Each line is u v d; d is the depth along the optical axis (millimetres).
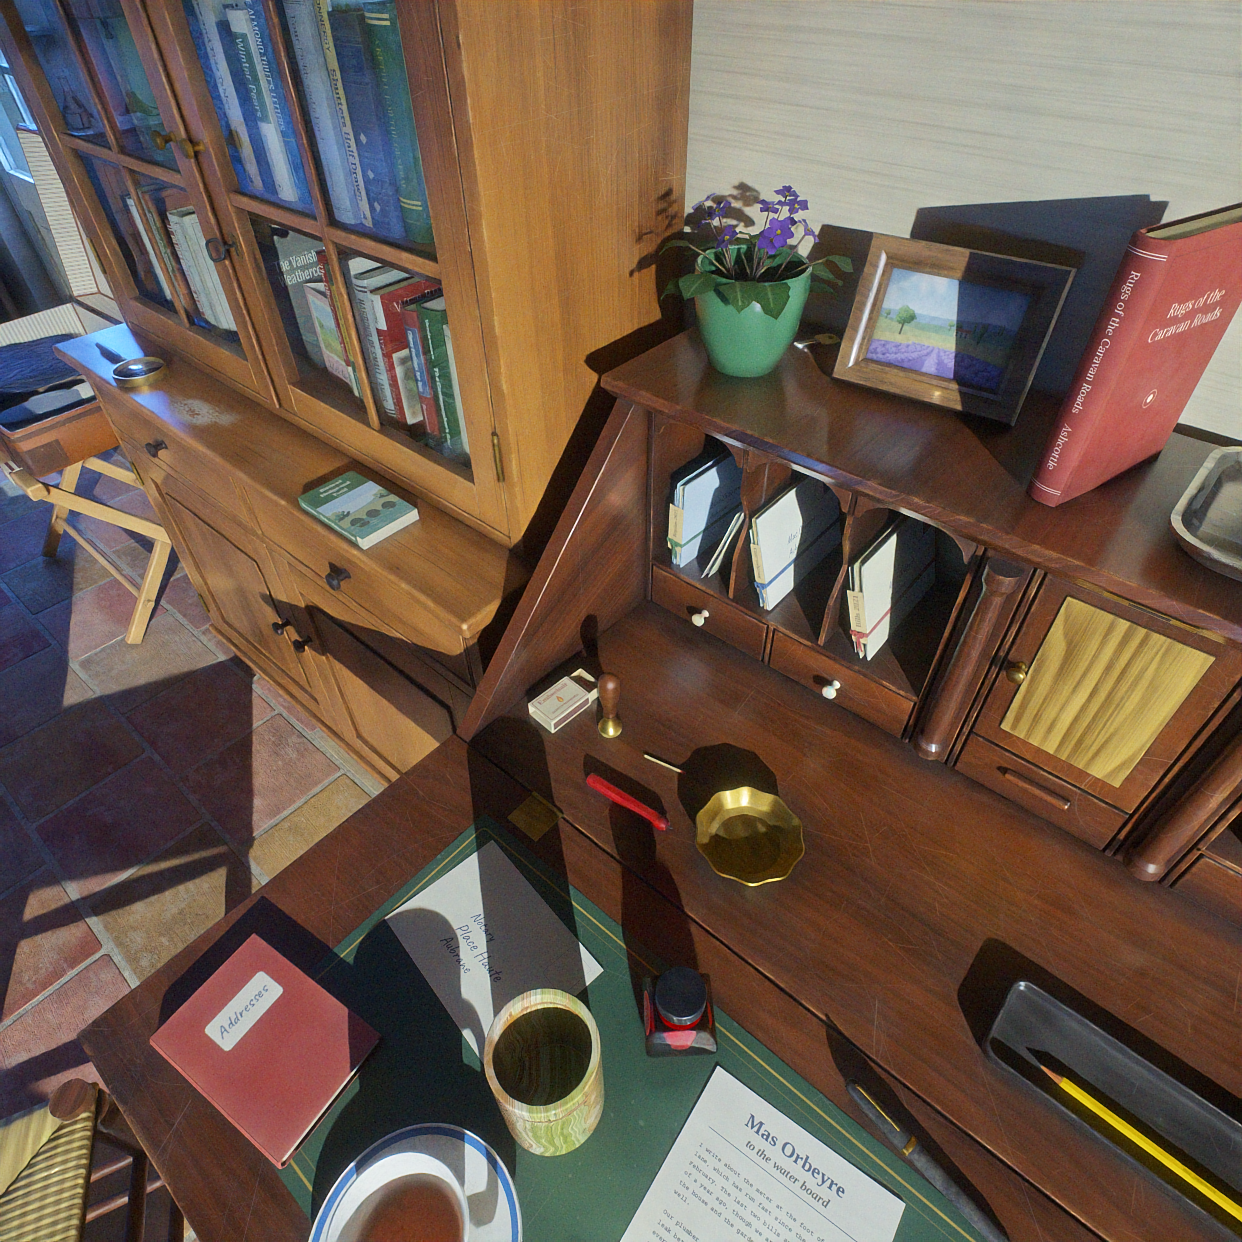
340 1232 471
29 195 2585
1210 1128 552
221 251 1007
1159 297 489
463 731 820
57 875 1520
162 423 1188
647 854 717
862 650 793
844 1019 611
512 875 701
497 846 722
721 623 903
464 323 766
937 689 741
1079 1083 573
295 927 668
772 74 751
